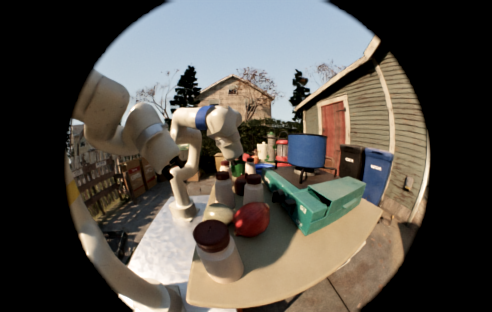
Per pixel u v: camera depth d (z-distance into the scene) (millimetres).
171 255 230
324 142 272
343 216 191
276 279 90
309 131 2834
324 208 154
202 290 65
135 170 1302
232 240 102
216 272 76
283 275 95
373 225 105
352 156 1070
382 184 529
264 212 179
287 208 242
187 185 2098
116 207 754
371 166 727
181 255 246
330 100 1696
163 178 2221
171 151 153
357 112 1092
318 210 152
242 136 3018
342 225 163
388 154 423
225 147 294
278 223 224
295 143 310
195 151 491
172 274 153
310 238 161
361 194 185
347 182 213
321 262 98
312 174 324
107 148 65
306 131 2980
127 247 333
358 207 200
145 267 120
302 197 201
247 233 164
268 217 180
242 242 173
